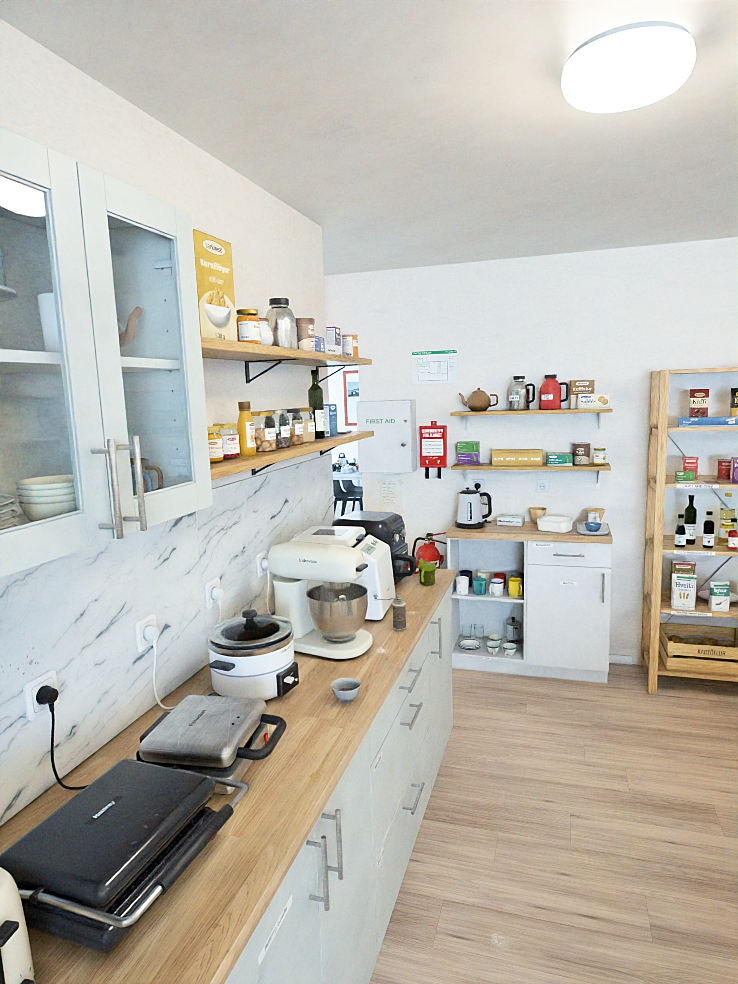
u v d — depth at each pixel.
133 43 1.354
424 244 3.325
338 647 2.012
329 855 1.441
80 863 0.988
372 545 2.405
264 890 1.082
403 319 4.012
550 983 1.853
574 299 3.698
